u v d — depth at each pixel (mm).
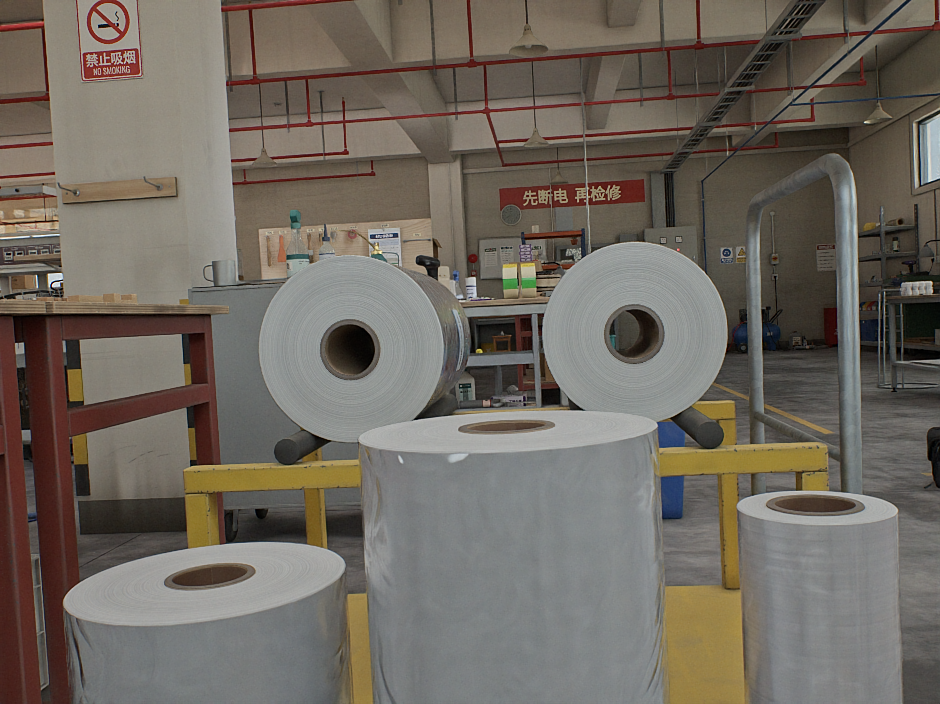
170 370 3276
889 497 3248
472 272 14170
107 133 3255
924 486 3403
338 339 1383
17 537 1211
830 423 5266
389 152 12919
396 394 1303
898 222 11544
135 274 3271
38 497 1322
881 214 11250
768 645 844
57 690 1334
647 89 12547
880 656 815
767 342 13446
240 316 3008
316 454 1830
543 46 6693
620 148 13912
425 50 8302
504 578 697
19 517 1218
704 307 1331
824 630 811
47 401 1313
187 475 1247
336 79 11291
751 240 1718
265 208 14469
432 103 11231
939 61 10398
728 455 1178
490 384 9731
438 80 11591
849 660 808
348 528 3209
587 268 1344
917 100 11056
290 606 822
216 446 1936
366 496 781
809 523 811
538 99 12690
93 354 3300
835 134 13611
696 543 2757
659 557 779
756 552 850
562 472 698
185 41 3306
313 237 5826
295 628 826
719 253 13852
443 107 12488
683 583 2365
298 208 14420
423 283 1388
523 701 700
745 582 873
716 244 13850
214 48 3600
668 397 1342
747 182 13763
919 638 1901
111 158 3258
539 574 697
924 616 2029
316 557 971
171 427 3286
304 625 835
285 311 1312
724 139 13763
